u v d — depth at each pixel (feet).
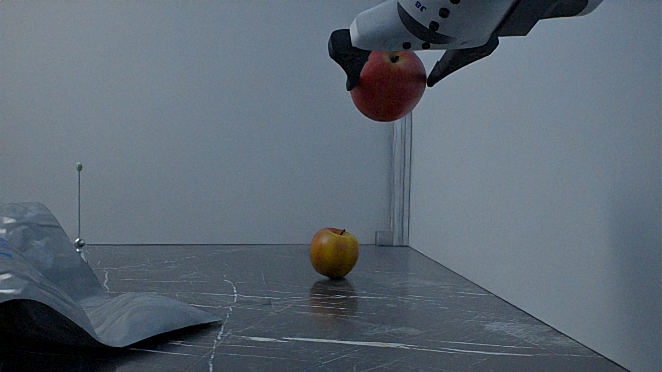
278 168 4.085
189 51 3.957
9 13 3.789
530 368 1.832
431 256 3.661
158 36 3.924
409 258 3.671
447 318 2.367
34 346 1.939
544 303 2.326
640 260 1.777
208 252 3.742
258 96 4.037
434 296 2.723
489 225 2.836
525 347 2.030
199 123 3.994
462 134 3.182
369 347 2.002
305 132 4.095
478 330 2.215
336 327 2.221
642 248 1.768
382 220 4.208
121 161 3.940
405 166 4.106
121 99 3.916
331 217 4.157
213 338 2.064
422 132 3.858
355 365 1.832
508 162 2.645
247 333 2.127
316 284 2.919
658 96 1.706
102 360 1.828
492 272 2.797
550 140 2.294
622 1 1.868
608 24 1.939
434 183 3.619
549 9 1.275
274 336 2.100
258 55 4.020
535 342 2.085
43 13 3.817
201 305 2.490
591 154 2.028
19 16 3.798
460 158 3.207
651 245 1.730
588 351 1.998
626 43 1.849
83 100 3.884
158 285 2.830
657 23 1.711
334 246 2.982
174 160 3.987
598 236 1.985
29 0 3.800
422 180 3.849
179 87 3.962
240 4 3.983
